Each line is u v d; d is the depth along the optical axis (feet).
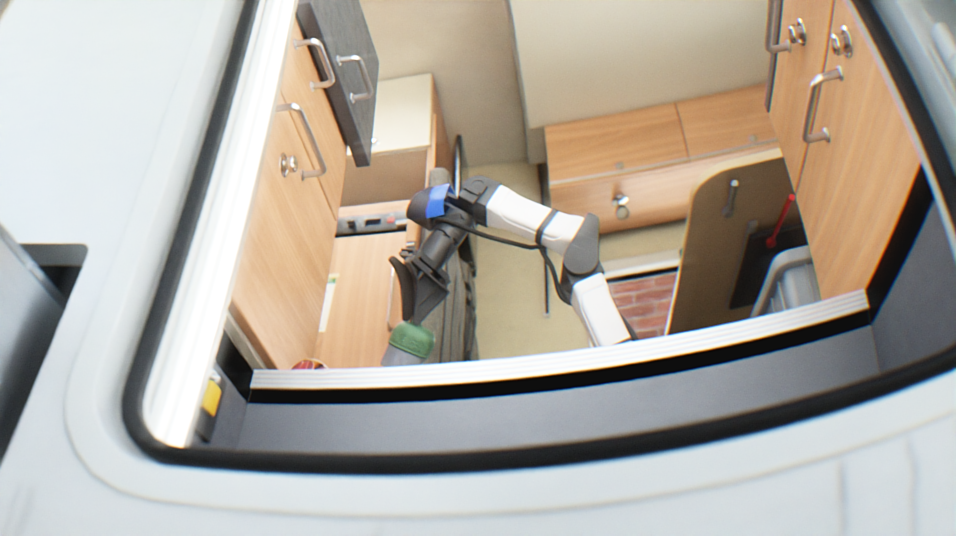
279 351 3.056
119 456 1.446
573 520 0.925
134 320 1.823
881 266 1.378
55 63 2.872
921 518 0.471
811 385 1.412
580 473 0.979
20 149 2.533
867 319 1.416
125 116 2.432
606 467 0.960
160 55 2.617
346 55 4.380
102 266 1.954
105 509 1.359
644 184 7.465
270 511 1.211
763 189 4.125
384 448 2.100
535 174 9.648
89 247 2.031
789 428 0.791
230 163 2.293
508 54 8.984
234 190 2.207
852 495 0.615
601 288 3.311
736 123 7.016
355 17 4.748
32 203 2.283
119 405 1.666
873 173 1.576
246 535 1.196
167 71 2.526
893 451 0.610
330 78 3.905
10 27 3.263
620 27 7.530
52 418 1.611
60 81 2.759
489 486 1.052
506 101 9.433
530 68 8.265
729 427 0.907
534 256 8.665
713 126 7.191
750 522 0.720
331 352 7.039
